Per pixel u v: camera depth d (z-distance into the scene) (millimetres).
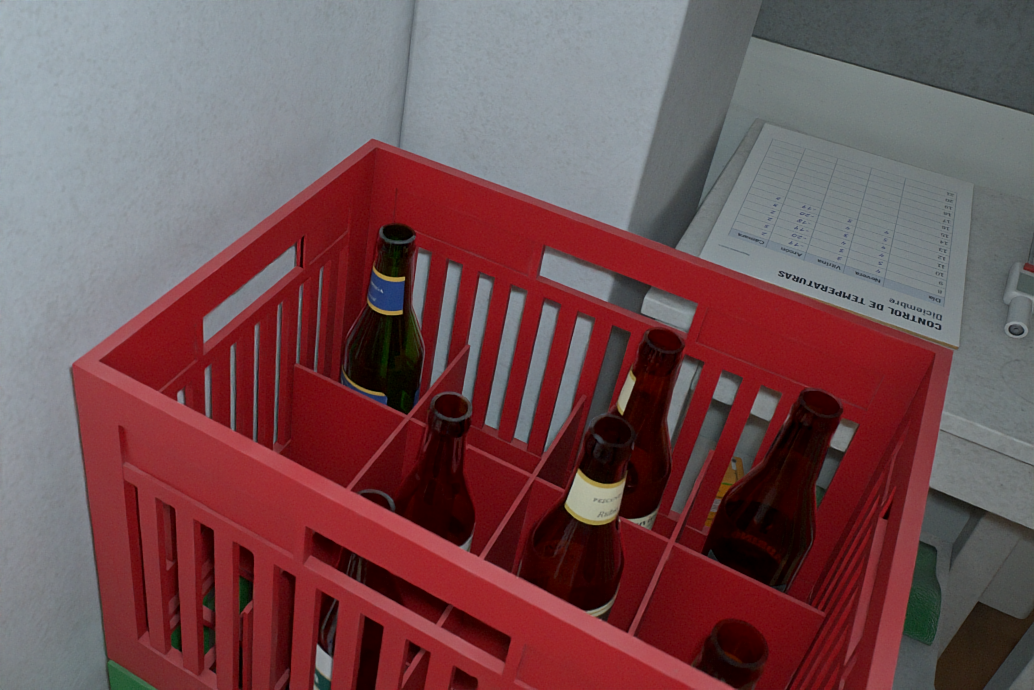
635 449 664
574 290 720
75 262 558
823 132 1157
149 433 524
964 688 1324
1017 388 801
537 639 445
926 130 1101
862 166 1069
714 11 810
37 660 670
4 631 624
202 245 667
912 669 1111
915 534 487
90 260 569
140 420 523
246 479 500
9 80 469
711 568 641
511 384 786
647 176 809
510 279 738
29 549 617
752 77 1167
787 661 646
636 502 679
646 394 646
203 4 576
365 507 470
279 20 651
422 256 935
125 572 612
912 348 608
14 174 493
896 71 1088
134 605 626
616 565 606
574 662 440
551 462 719
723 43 911
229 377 673
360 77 781
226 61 616
